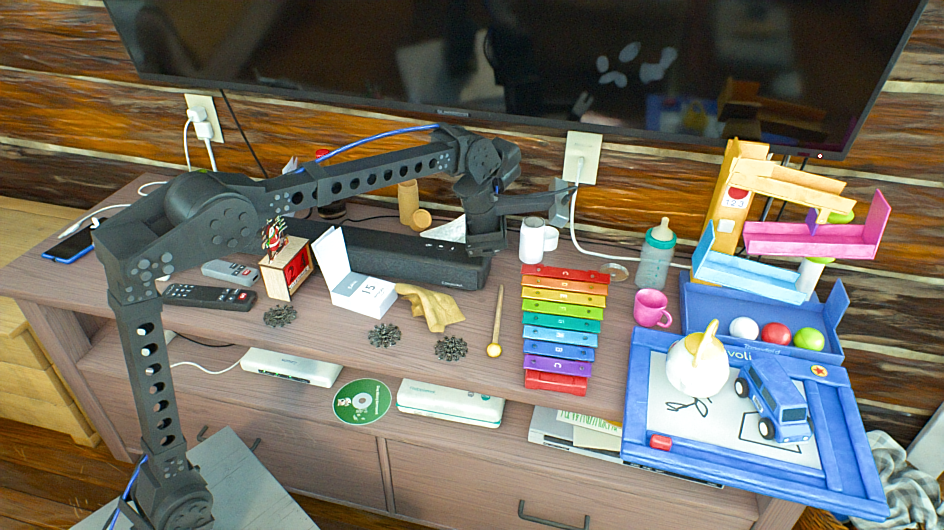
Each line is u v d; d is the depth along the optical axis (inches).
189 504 27.33
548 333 37.82
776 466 30.58
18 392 55.20
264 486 35.51
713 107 36.25
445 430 43.94
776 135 36.58
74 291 42.04
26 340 49.40
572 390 34.99
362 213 51.31
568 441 41.80
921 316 47.95
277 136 52.52
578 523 44.77
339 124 50.17
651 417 33.25
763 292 38.00
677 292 43.37
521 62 37.17
